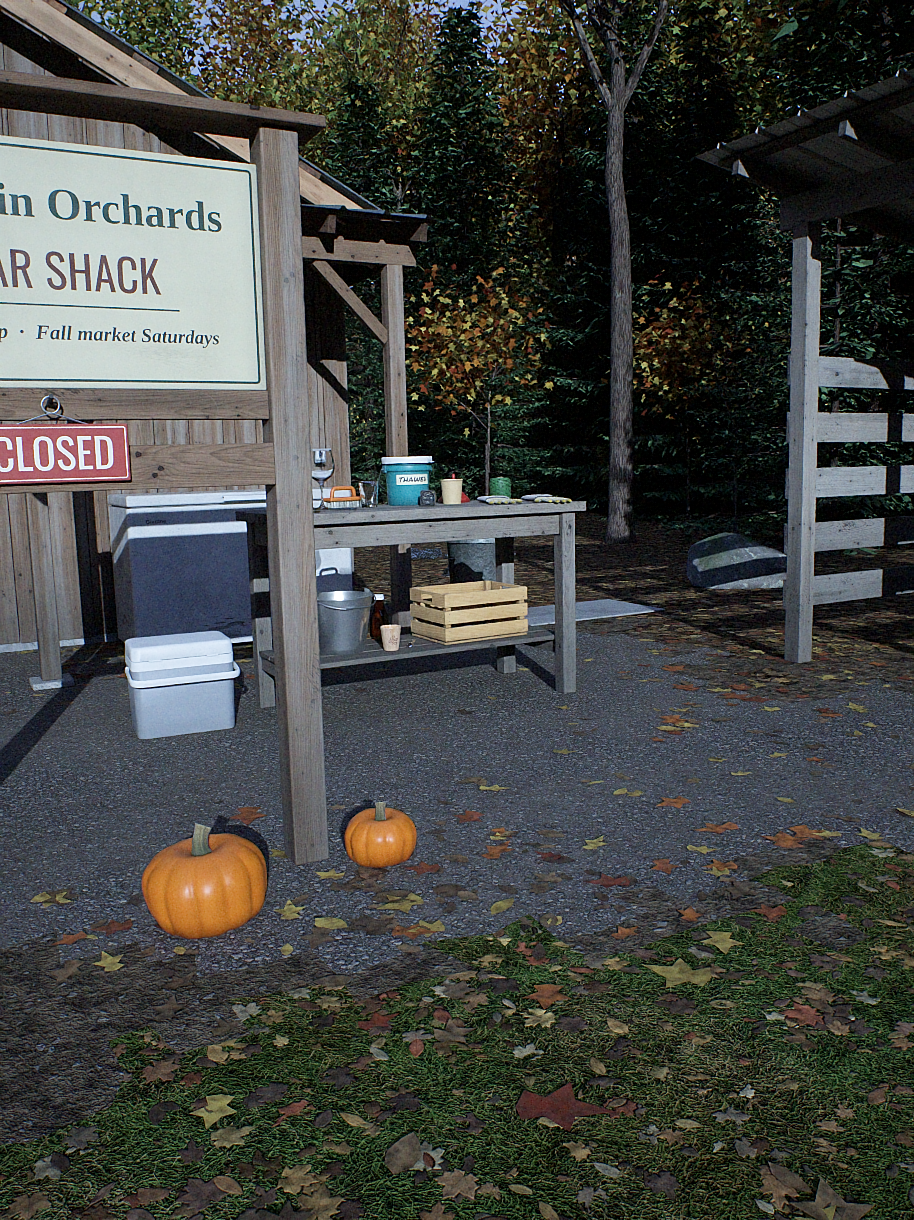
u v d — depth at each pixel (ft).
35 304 6.499
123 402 6.820
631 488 37.886
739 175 13.880
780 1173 4.247
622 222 36.396
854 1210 4.007
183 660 11.640
